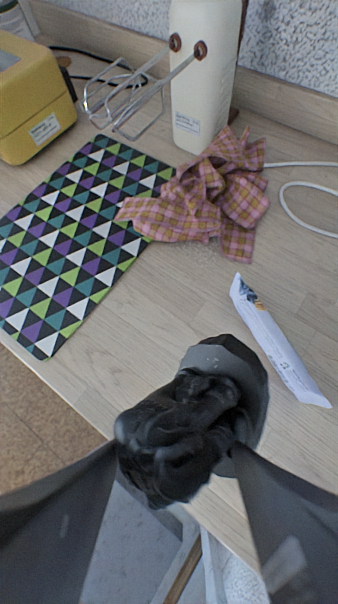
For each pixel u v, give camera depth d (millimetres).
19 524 51
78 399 276
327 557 51
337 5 302
